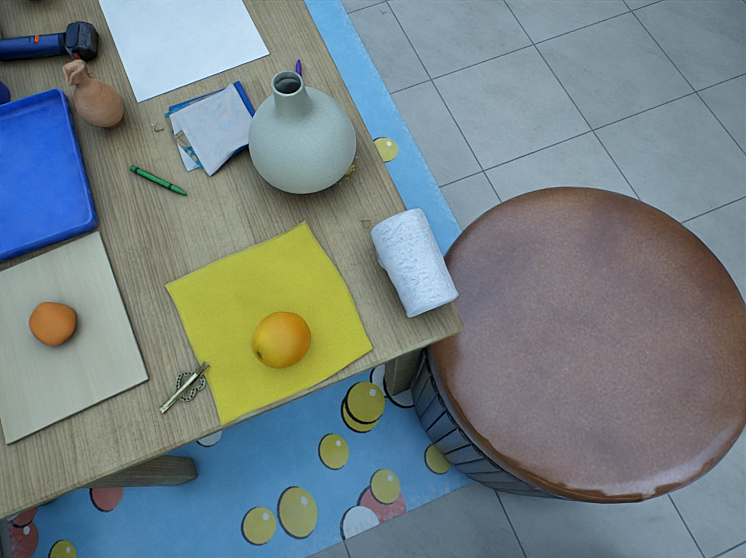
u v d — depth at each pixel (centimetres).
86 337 63.4
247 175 72.0
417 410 110.4
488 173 136.4
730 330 74.6
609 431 69.6
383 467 110.9
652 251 78.8
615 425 69.9
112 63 79.5
